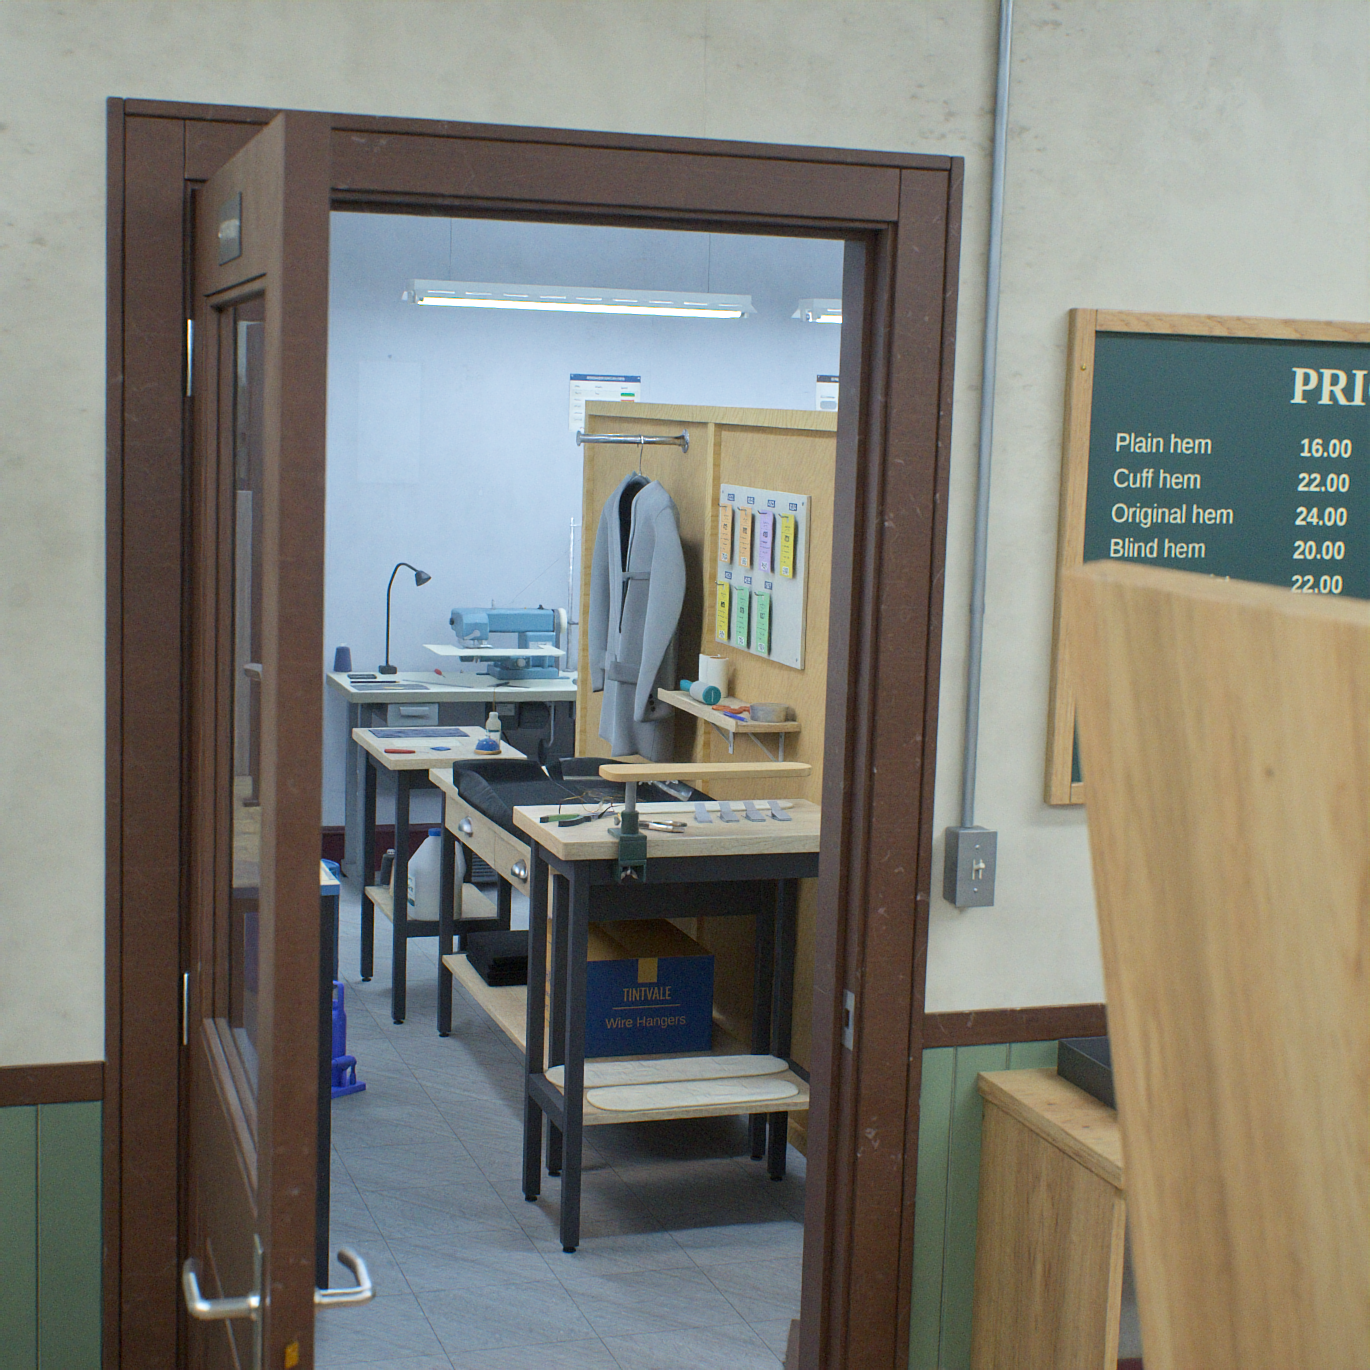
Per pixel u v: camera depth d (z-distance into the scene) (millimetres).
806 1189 3333
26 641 2751
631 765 4851
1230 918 1316
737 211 2948
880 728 3103
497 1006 5968
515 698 8222
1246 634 1244
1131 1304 3339
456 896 6648
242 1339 2249
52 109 2684
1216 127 3160
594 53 2876
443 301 7848
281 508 1931
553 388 8711
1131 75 3110
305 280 1913
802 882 5485
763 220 2973
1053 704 3175
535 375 8683
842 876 3176
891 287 3040
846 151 2978
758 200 2954
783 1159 5413
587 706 7230
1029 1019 3238
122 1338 2883
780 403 9004
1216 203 3175
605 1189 5326
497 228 8567
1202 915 1346
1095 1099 3117
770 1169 5418
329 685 8467
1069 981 3259
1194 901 1352
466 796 6029
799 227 3036
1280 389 3230
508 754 6651
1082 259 3122
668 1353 4428
